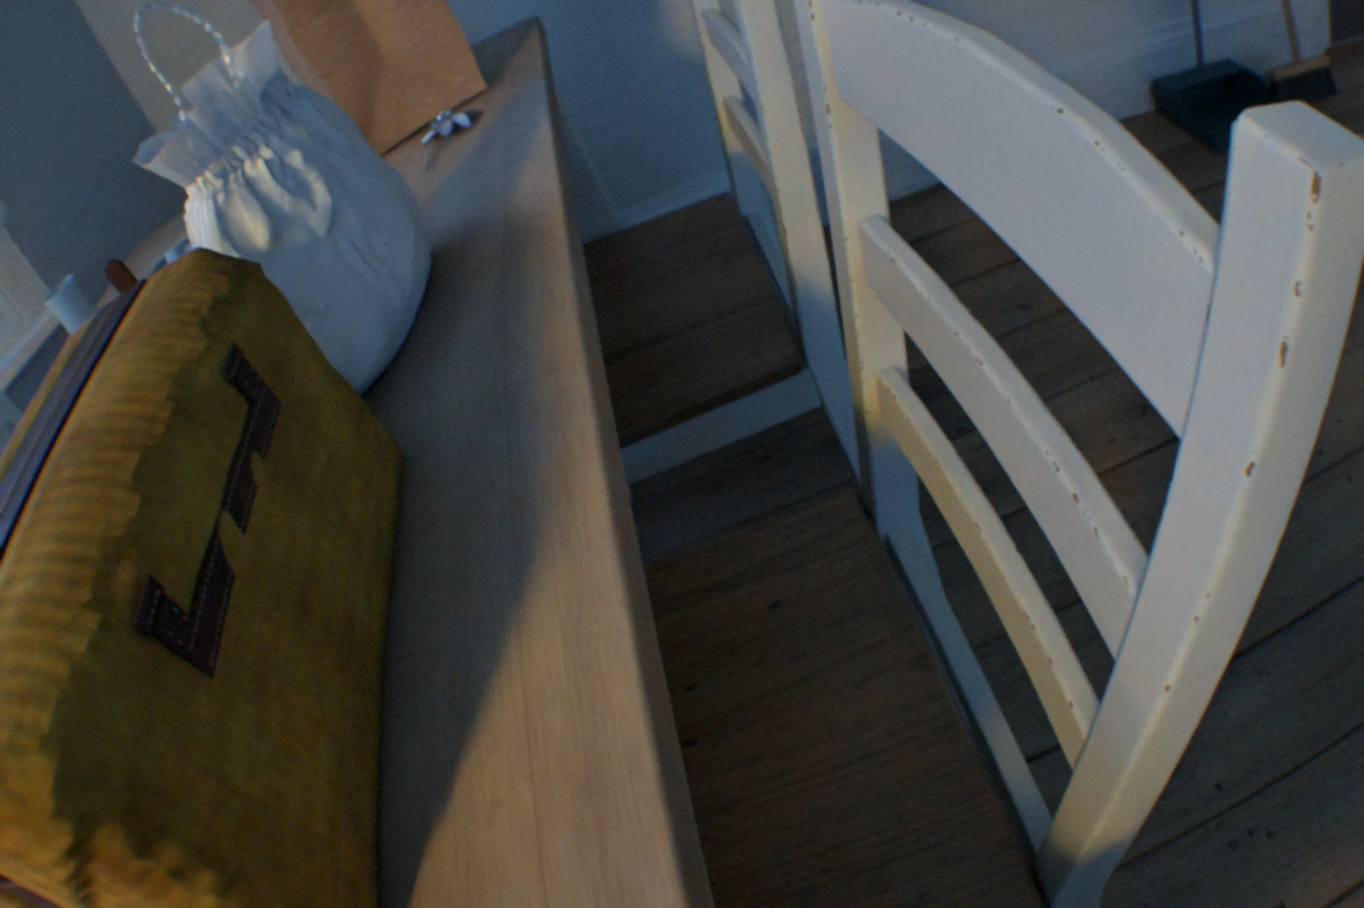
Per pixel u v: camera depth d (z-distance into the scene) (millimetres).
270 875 210
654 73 1554
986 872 458
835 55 420
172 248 715
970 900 449
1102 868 396
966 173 323
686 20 1492
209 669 225
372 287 473
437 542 379
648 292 1010
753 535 708
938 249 1624
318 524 319
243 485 278
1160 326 217
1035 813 490
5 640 179
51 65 1077
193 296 311
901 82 352
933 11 314
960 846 476
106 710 183
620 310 1005
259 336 324
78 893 167
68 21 1138
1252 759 794
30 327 952
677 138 1653
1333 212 133
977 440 1276
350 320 455
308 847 232
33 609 189
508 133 717
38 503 222
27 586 194
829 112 453
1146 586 253
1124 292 233
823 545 676
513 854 260
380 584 355
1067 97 236
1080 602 1032
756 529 711
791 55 1571
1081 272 257
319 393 354
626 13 1464
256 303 332
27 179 985
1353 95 1506
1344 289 148
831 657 605
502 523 372
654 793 260
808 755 559
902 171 1756
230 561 256
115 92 1272
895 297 480
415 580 367
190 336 294
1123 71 1650
